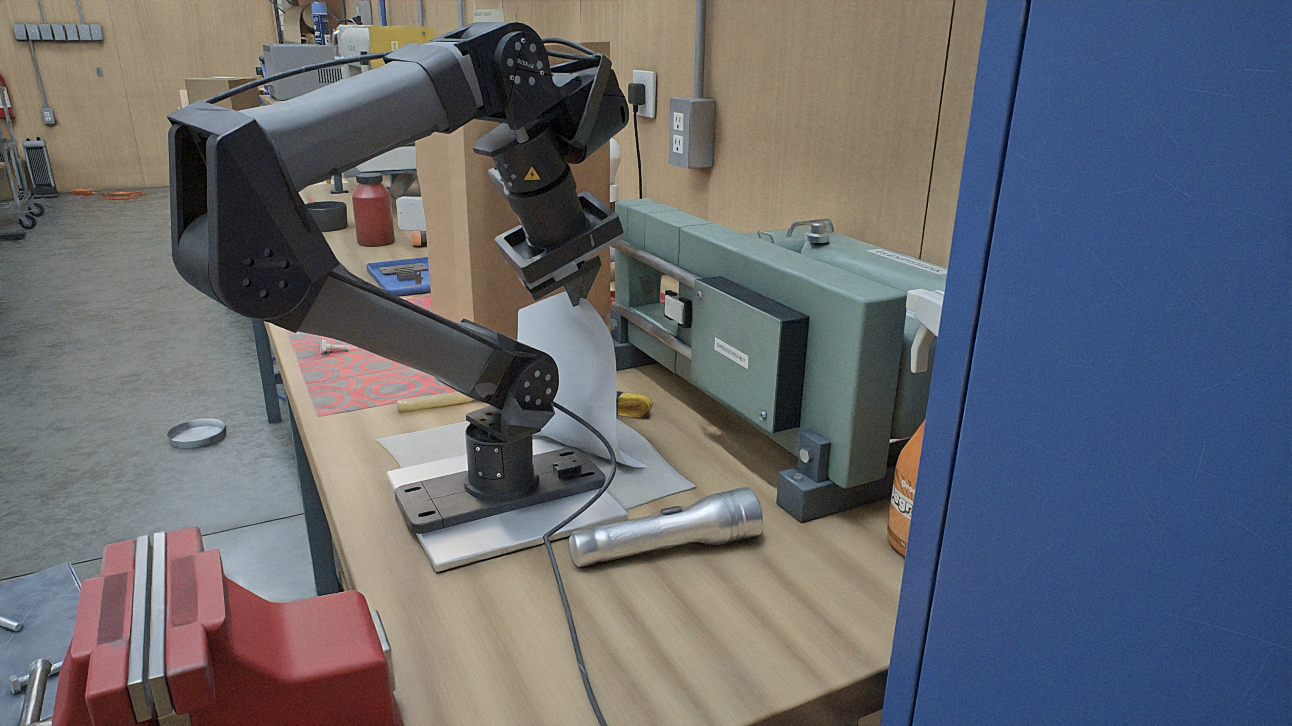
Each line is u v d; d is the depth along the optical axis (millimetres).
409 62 620
